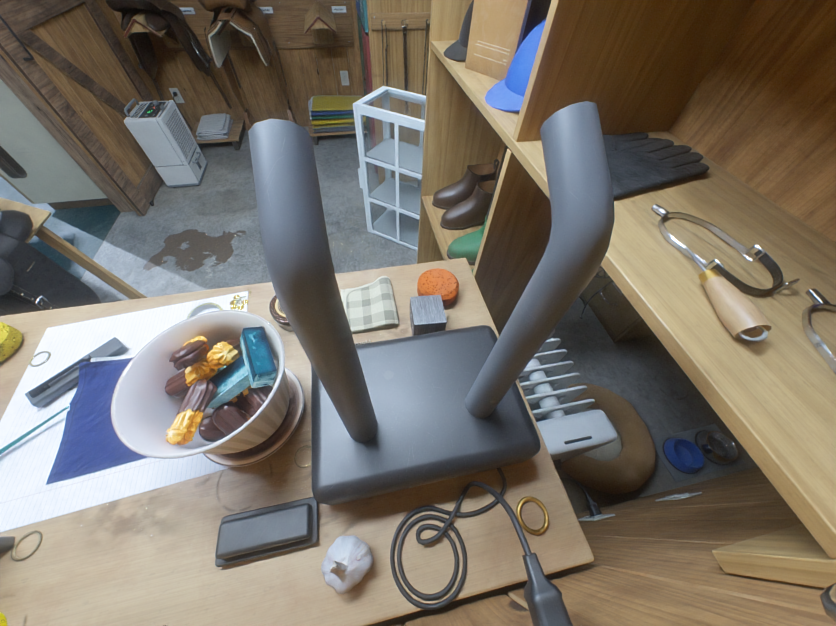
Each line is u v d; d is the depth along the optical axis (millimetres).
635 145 537
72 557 390
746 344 302
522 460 421
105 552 394
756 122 461
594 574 387
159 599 369
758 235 405
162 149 2162
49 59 1621
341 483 374
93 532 406
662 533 521
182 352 353
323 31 2378
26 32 1520
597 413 799
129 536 404
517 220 700
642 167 479
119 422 327
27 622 355
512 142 552
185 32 2215
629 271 359
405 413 426
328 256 160
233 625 358
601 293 1630
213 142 2681
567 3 402
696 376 290
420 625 356
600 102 517
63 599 367
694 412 1431
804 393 273
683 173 472
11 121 1765
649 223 414
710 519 542
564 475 1260
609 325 1660
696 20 446
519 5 621
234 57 2567
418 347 489
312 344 189
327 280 160
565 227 176
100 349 545
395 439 405
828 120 392
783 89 428
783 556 243
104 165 1880
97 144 1850
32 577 378
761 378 281
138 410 354
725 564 287
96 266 1250
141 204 2155
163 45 2409
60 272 1041
